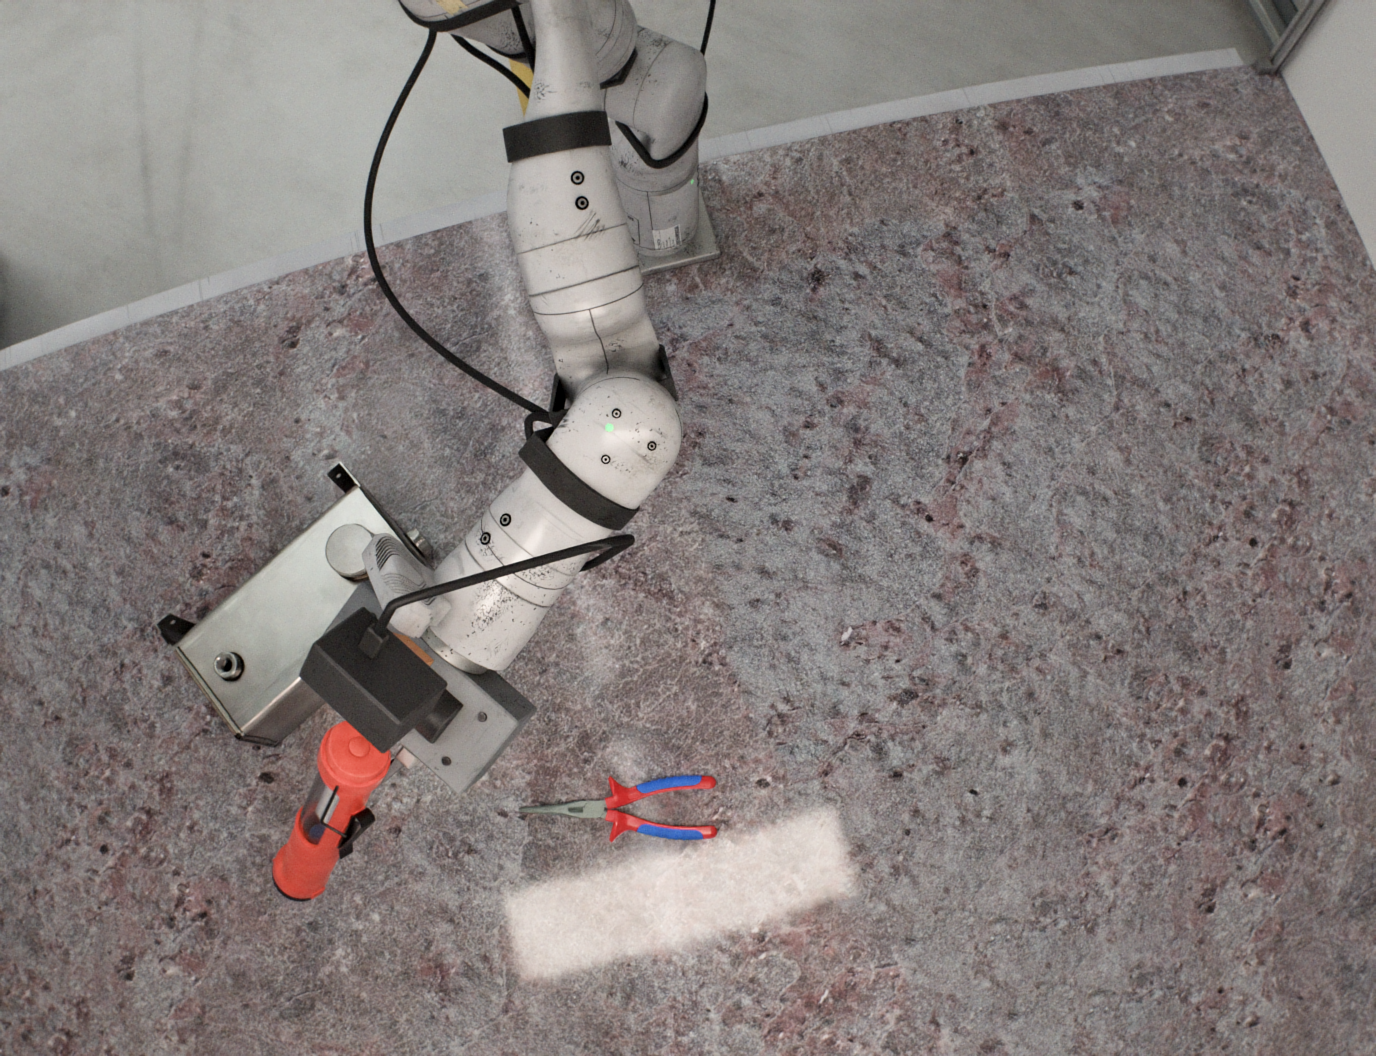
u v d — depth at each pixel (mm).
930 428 1327
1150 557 1292
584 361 774
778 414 1333
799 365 1345
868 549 1299
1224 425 1324
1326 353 1342
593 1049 1191
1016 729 1255
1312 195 1389
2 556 1314
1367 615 1272
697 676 1273
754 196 1391
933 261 1370
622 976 1208
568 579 776
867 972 1204
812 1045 1189
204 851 1239
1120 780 1241
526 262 720
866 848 1232
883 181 1393
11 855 1238
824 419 1331
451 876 1232
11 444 1344
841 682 1269
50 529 1320
